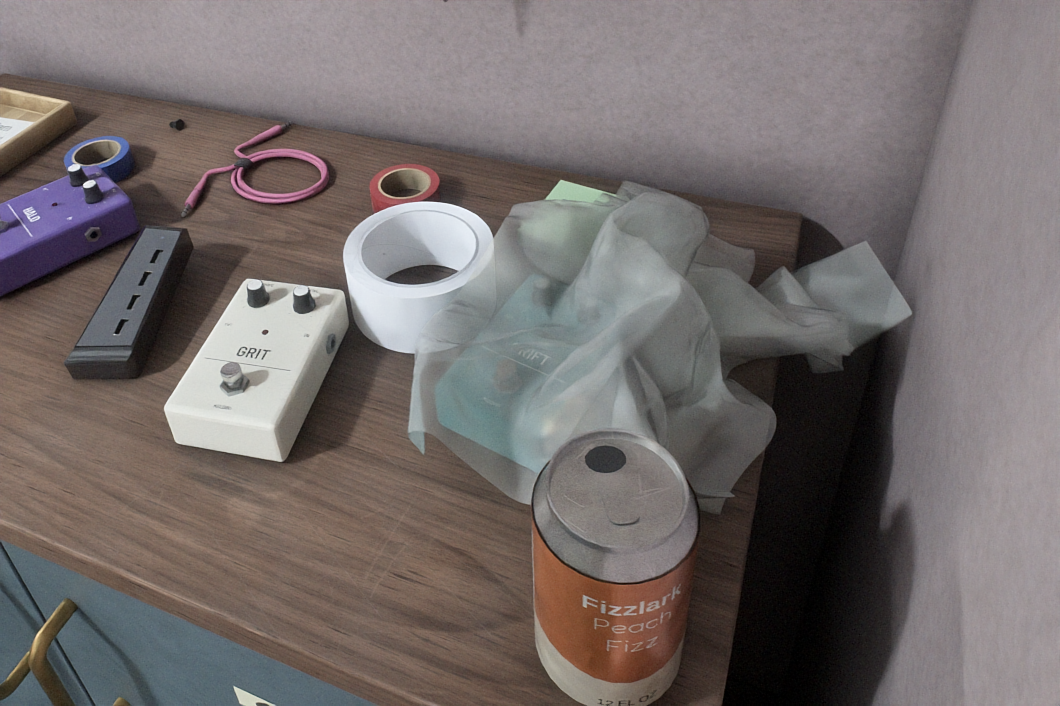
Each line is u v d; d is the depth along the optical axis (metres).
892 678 0.427
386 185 0.726
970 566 0.325
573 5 0.676
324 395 0.561
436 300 0.560
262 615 0.446
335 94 0.822
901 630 0.426
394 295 0.561
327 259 0.671
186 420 0.516
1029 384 0.294
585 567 0.336
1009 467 0.299
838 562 0.722
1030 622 0.252
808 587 0.925
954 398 0.403
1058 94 0.322
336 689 0.450
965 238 0.444
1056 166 0.308
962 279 0.433
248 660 0.477
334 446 0.528
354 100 0.817
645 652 0.361
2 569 0.563
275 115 0.868
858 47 0.607
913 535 0.439
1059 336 0.272
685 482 0.350
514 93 0.741
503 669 0.415
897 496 0.504
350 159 0.782
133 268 0.627
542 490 0.359
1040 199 0.321
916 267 0.590
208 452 0.532
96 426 0.555
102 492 0.514
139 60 0.904
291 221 0.714
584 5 0.673
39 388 0.585
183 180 0.775
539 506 0.357
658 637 0.358
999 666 0.272
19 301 0.659
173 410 0.515
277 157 0.794
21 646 0.641
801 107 0.647
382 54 0.775
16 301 0.659
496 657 0.420
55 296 0.660
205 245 0.697
